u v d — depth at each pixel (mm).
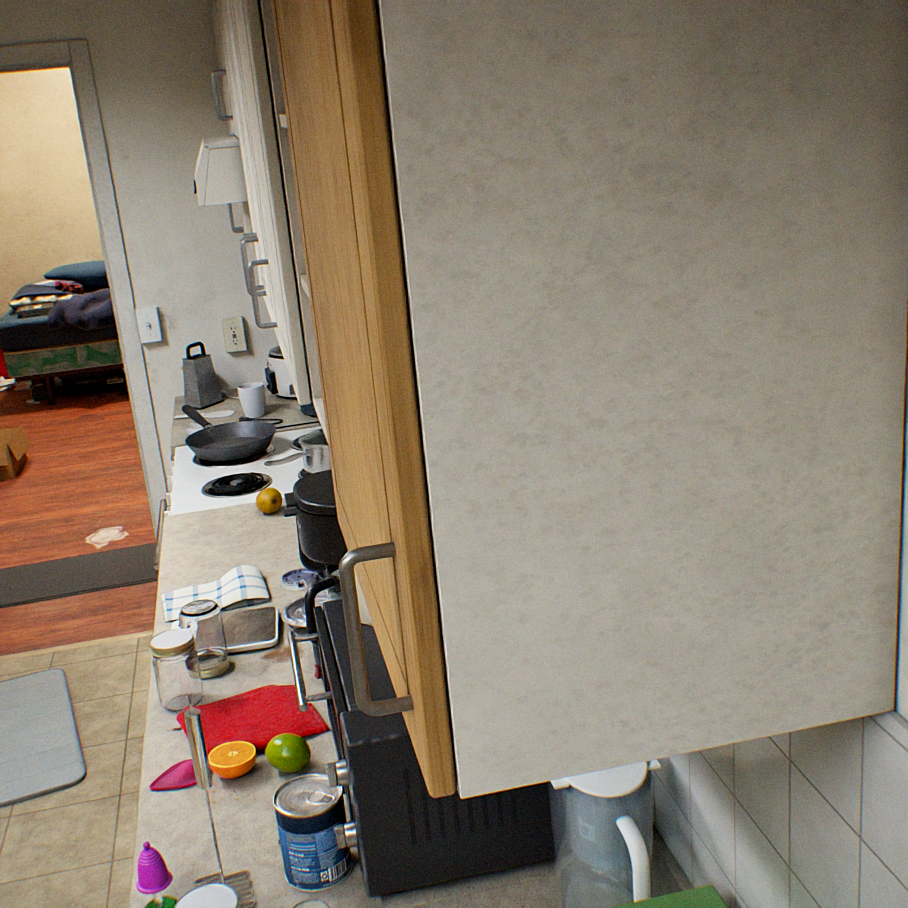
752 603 730
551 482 676
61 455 6626
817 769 897
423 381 642
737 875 1101
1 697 3847
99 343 7690
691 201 645
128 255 3800
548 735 726
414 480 660
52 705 3762
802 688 757
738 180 647
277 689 1887
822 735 879
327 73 690
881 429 713
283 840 1416
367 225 615
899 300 690
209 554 2524
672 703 739
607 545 696
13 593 4716
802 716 763
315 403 1564
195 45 3659
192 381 3732
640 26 611
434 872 1379
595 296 649
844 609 746
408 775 1333
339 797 1414
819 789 898
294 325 1574
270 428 3296
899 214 673
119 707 3741
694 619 724
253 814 1586
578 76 611
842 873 881
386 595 811
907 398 713
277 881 1445
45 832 3119
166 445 4009
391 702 741
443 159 609
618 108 621
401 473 657
